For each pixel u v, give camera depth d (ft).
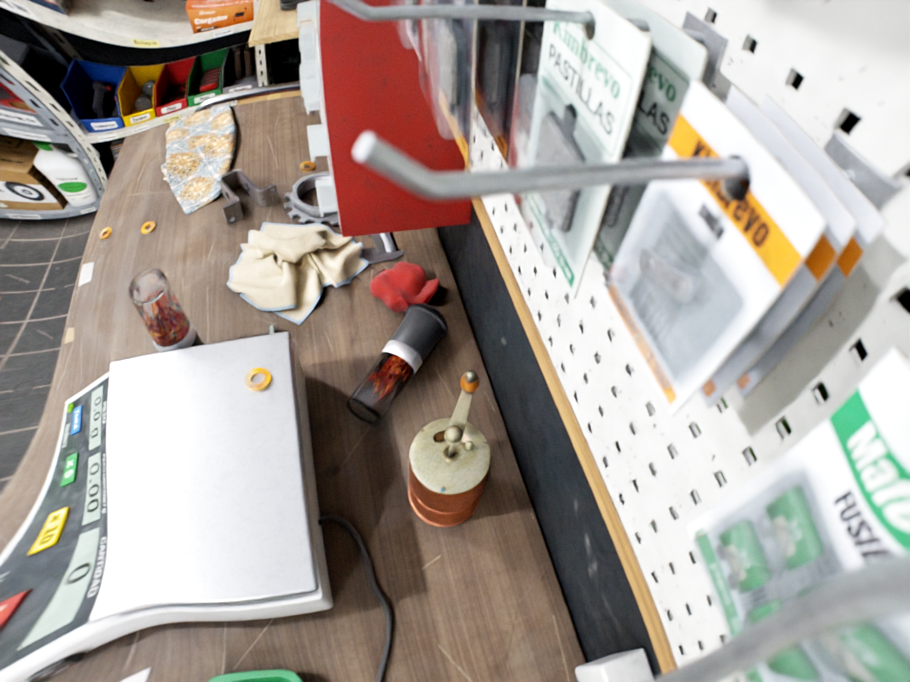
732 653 0.164
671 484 0.856
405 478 1.895
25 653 1.244
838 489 0.298
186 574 1.297
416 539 1.770
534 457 1.792
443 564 1.731
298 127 3.143
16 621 1.301
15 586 1.363
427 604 1.649
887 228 0.394
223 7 4.857
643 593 0.992
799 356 0.552
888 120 0.381
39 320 5.334
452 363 2.219
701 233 0.436
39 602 1.310
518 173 0.320
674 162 0.350
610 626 1.375
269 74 6.403
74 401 1.726
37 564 1.382
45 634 1.251
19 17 5.627
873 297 0.425
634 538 1.014
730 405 0.685
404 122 1.638
